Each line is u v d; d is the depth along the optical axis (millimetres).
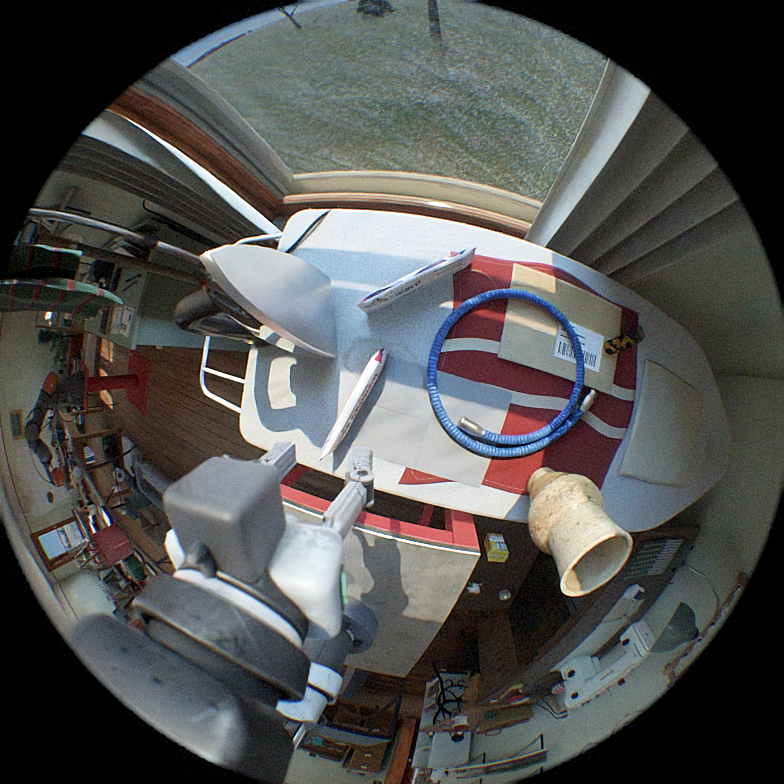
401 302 315
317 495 1334
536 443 292
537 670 442
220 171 351
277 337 215
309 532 67
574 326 274
